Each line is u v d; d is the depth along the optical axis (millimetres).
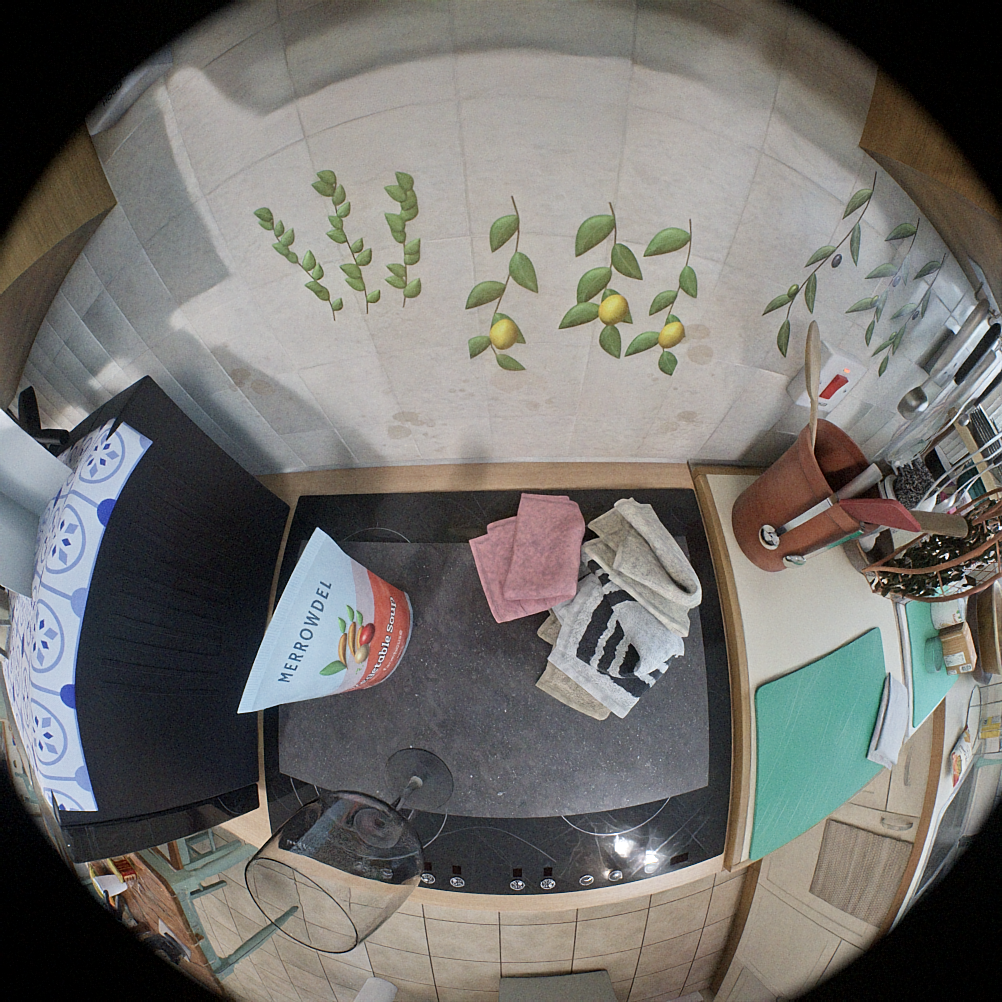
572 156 113
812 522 219
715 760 230
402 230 158
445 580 344
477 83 68
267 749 236
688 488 400
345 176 113
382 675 268
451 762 250
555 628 306
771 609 296
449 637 314
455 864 186
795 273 148
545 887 168
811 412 209
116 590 111
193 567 205
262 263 153
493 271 195
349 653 204
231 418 308
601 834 202
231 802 149
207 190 78
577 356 270
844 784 147
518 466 421
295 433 354
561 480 409
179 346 190
